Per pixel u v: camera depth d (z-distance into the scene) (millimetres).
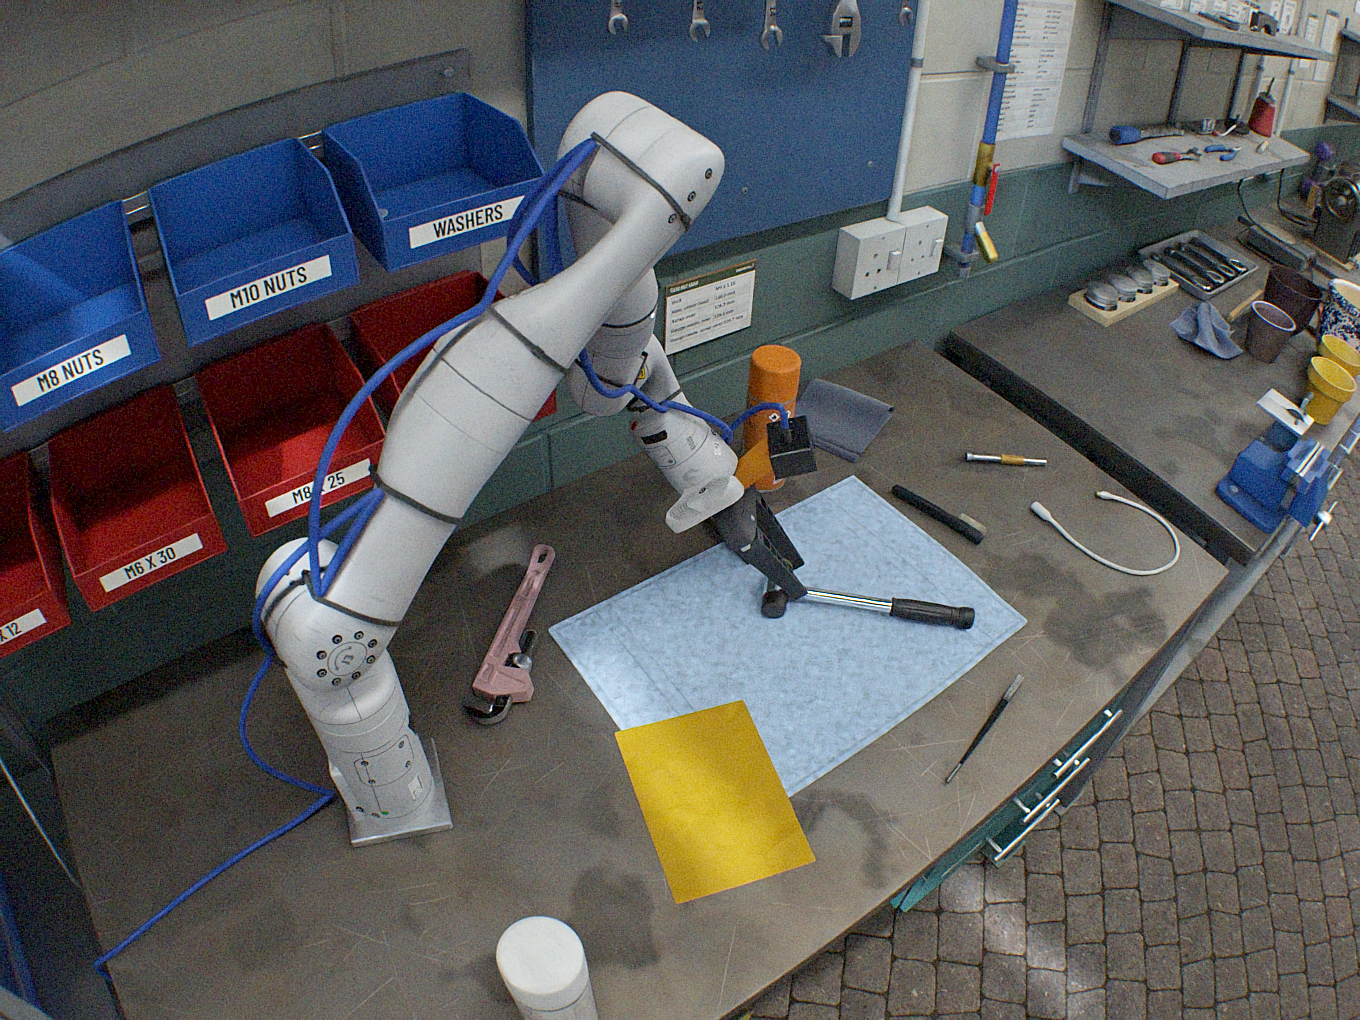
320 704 705
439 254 704
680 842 861
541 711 972
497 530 1174
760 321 1297
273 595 638
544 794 895
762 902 815
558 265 685
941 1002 1524
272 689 963
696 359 1263
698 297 1187
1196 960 1537
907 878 834
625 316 777
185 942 715
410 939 760
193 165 672
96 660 899
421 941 760
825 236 1271
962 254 1439
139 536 732
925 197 1356
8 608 651
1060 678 1024
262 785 868
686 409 930
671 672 1015
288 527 994
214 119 659
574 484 1246
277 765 889
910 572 1143
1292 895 1618
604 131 590
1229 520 1252
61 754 851
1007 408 1430
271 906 764
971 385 1472
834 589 1117
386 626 656
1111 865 1737
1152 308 1756
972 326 1619
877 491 1262
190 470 801
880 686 1009
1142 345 1629
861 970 1585
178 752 882
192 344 604
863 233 1269
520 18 797
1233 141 1707
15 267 588
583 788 903
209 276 681
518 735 947
